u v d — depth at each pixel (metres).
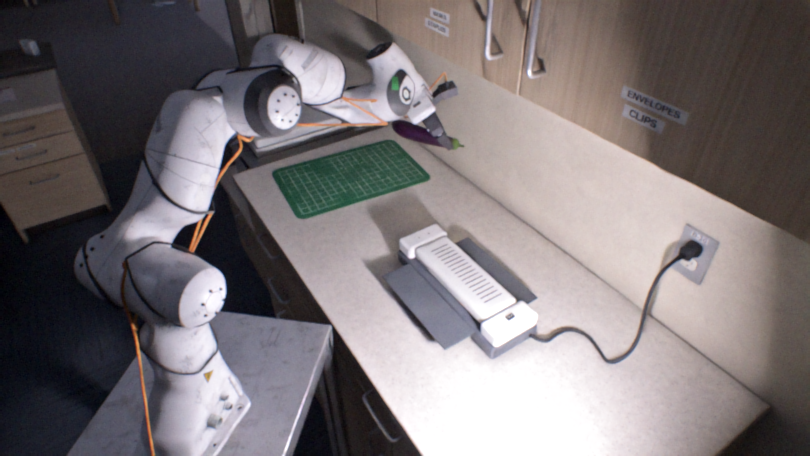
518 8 0.761
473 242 1.341
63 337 2.328
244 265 2.679
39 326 2.382
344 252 1.381
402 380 1.064
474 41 0.872
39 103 2.558
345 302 1.238
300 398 1.010
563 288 1.260
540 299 1.233
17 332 2.356
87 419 2.005
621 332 1.150
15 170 2.629
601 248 1.253
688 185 0.997
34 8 6.521
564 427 0.975
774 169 0.535
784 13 0.480
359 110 1.180
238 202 2.168
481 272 1.196
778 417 1.004
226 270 2.652
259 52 0.883
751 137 0.543
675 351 1.107
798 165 0.514
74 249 2.808
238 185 1.647
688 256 1.002
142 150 3.641
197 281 0.743
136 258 0.765
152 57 5.077
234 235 2.875
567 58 0.715
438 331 1.112
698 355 1.098
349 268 1.331
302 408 1.001
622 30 0.629
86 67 4.904
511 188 1.475
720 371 1.065
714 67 0.551
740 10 0.511
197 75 4.694
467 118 1.540
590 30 0.668
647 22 0.598
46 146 2.649
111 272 0.764
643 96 0.635
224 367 0.959
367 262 1.348
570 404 1.013
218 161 0.811
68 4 6.634
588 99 0.709
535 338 1.112
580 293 1.246
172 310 0.733
